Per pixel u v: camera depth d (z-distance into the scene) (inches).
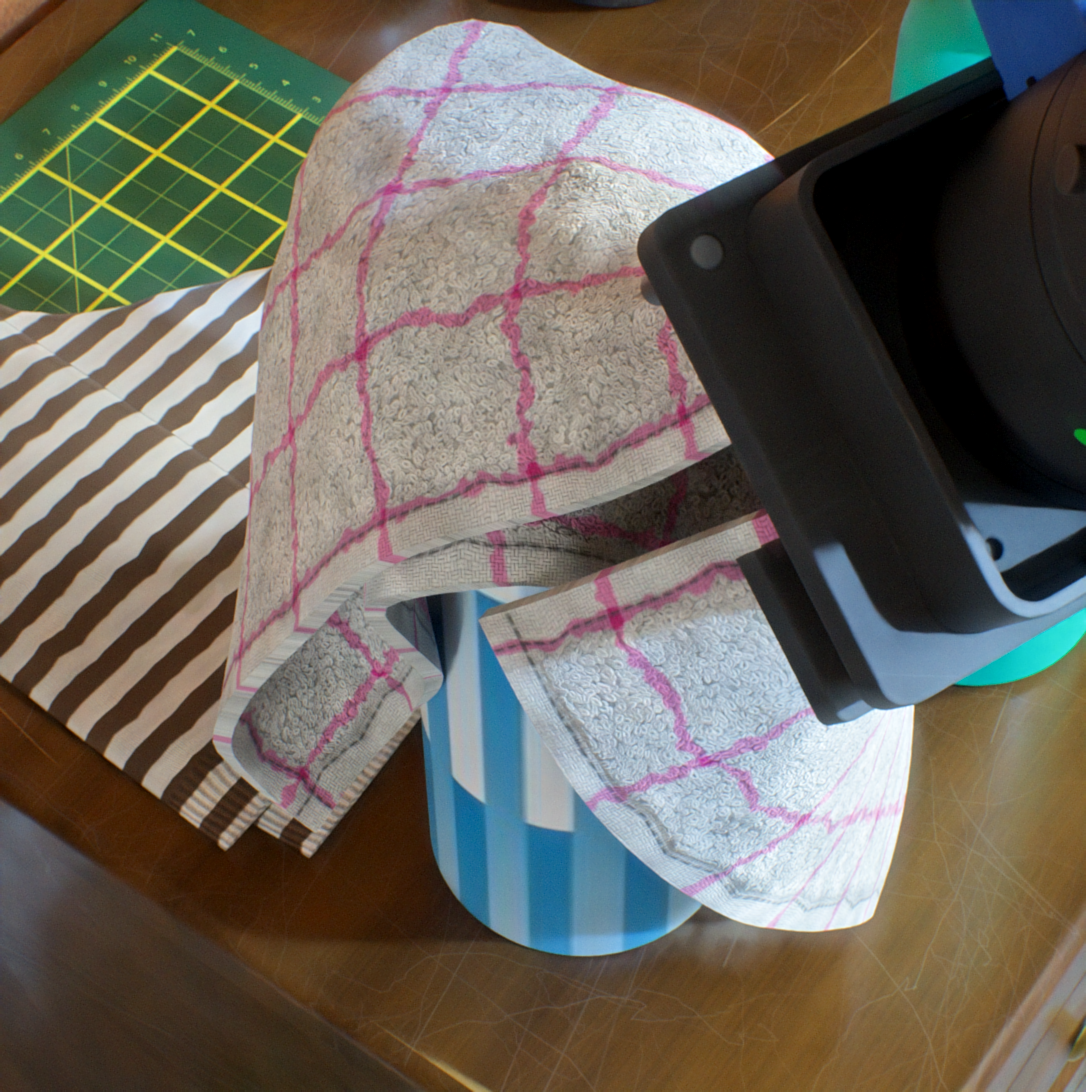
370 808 25.81
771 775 18.09
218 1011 29.00
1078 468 12.66
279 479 19.95
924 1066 24.16
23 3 33.52
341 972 24.75
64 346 28.97
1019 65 12.57
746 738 17.70
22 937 31.92
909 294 13.07
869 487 12.99
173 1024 30.45
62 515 27.39
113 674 26.54
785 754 17.91
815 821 19.08
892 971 24.73
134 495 27.55
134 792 25.93
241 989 27.93
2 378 28.49
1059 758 26.11
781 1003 24.54
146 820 25.74
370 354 18.61
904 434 12.41
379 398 18.49
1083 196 11.34
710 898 19.27
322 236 19.89
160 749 26.03
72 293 29.68
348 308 18.93
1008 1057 24.38
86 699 26.36
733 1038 24.33
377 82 20.47
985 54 20.60
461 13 32.54
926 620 13.00
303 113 31.36
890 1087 24.03
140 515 27.41
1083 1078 40.54
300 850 25.47
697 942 24.92
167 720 26.22
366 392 18.59
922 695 12.93
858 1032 24.36
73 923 30.14
